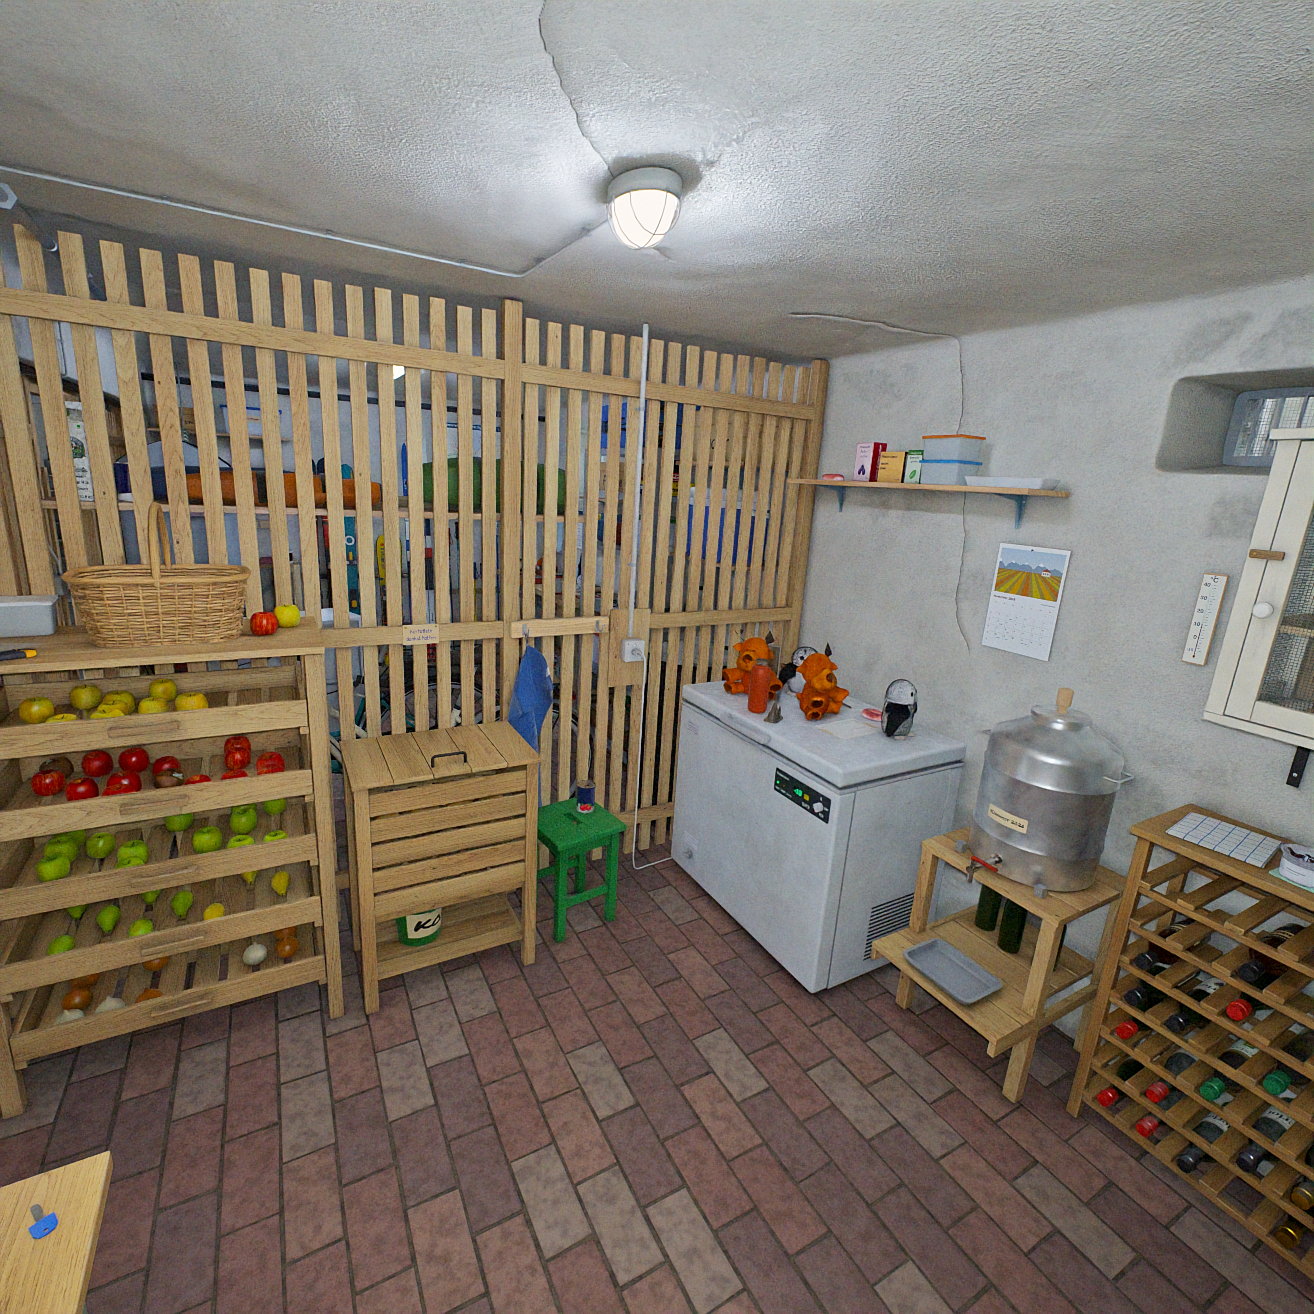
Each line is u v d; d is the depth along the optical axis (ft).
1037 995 6.133
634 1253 4.981
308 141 4.015
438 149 4.030
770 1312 4.676
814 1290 4.825
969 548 7.939
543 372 7.688
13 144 4.301
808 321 7.547
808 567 10.373
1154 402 6.213
